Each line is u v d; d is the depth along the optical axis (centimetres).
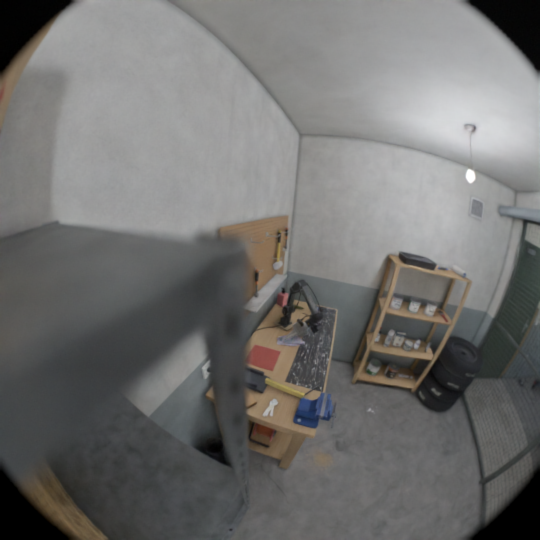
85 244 8.5
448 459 78.0
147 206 48.0
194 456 27.0
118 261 6.3
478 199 120.0
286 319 158.3
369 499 71.2
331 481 94.5
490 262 130.4
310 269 213.7
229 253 8.0
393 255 176.5
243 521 61.4
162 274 5.6
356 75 60.9
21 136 9.4
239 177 91.0
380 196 164.6
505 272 117.6
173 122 46.0
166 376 65.7
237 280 8.6
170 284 5.5
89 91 18.8
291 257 217.4
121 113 29.7
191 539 9.2
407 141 124.5
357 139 154.1
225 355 9.3
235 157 83.2
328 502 76.2
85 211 30.9
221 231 83.4
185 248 8.5
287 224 180.9
